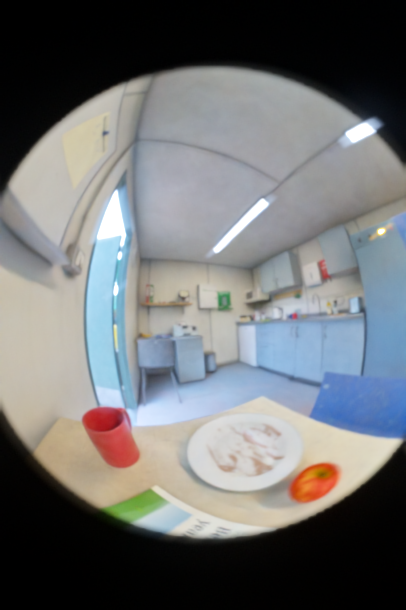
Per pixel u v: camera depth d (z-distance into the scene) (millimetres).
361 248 806
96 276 1187
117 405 1031
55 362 201
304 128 278
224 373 2299
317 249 1768
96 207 398
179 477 94
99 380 1044
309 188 887
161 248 2158
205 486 79
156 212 1309
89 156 158
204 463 122
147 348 1354
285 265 2115
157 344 1391
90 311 1133
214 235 1917
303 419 203
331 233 1282
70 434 93
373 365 645
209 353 2429
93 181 282
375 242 635
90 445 99
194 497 55
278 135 426
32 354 116
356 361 837
